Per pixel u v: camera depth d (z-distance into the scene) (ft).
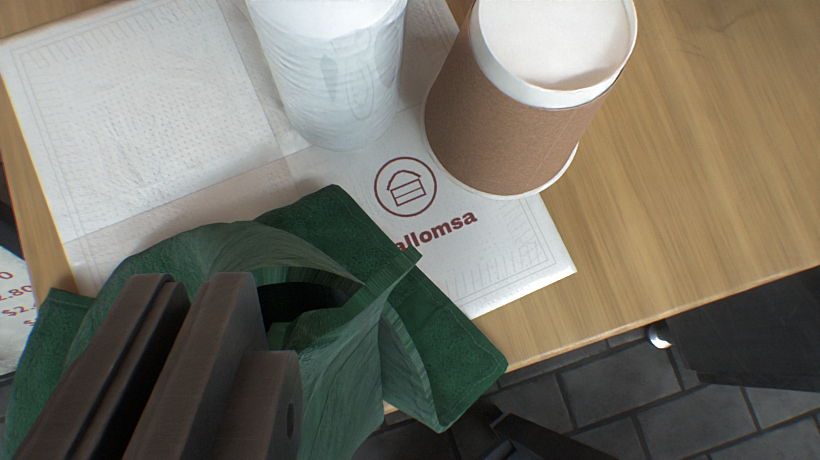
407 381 0.838
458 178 1.100
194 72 1.120
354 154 1.112
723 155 1.167
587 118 0.879
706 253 1.128
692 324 2.959
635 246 1.121
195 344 0.271
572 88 0.796
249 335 0.317
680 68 1.195
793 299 2.218
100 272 1.041
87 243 1.049
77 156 1.076
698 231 1.135
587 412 3.519
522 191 1.099
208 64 1.125
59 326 0.989
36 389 0.977
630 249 1.119
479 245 1.097
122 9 1.133
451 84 0.924
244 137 1.104
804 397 3.626
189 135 1.097
